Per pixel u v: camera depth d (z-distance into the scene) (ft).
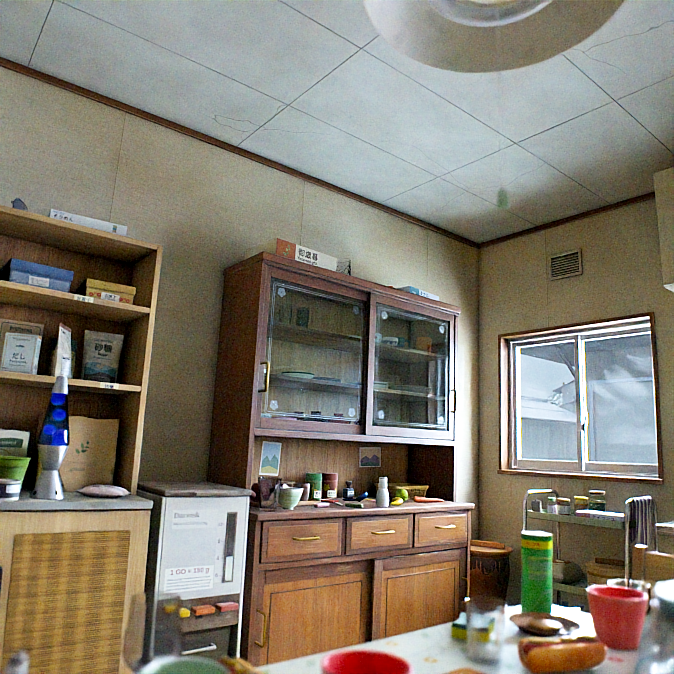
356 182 9.562
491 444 11.097
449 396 9.320
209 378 7.842
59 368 5.874
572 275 10.235
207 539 6.042
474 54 3.472
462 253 11.780
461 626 3.395
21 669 1.994
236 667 2.426
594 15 3.046
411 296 8.960
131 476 6.161
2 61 6.569
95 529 5.372
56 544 5.127
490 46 3.434
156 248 6.661
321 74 6.757
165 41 6.262
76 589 5.179
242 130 8.089
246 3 5.655
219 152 8.400
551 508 8.848
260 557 6.446
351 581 7.331
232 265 7.973
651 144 7.833
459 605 8.441
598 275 9.871
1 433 5.755
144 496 6.203
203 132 8.180
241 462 6.947
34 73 6.795
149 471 7.148
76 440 6.160
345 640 7.153
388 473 9.654
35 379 5.658
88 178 7.123
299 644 6.725
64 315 6.711
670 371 8.651
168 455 7.333
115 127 7.429
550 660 2.827
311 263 8.037
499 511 10.697
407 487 9.017
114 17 5.895
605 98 6.878
